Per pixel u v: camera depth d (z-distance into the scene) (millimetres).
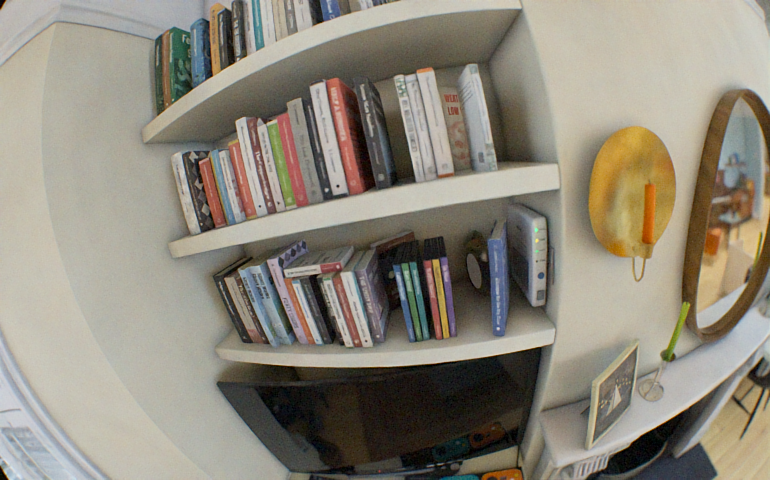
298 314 568
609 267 394
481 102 355
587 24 269
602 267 397
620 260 386
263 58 369
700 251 297
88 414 236
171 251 533
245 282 543
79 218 281
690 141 281
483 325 532
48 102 156
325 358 548
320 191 467
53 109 175
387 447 614
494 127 623
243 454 565
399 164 689
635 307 408
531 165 394
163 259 511
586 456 347
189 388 487
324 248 795
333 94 410
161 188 521
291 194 480
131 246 418
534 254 462
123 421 295
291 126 436
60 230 232
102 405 267
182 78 442
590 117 325
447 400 555
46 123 166
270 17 372
